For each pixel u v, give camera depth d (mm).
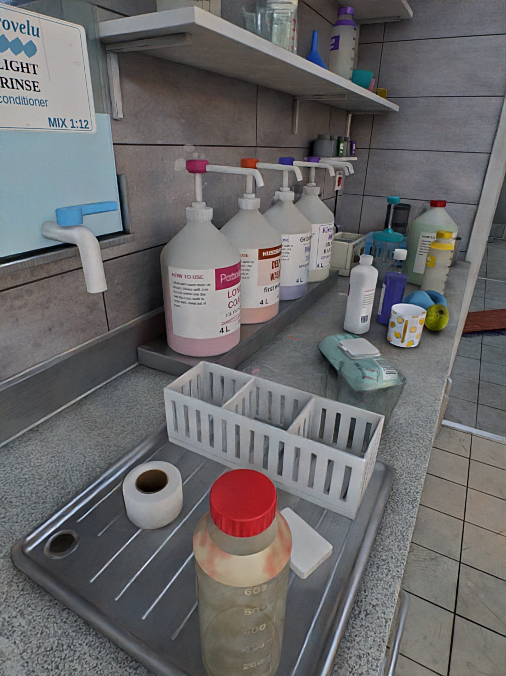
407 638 1185
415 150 1681
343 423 566
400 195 1777
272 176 1241
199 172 707
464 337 3141
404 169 1729
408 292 1327
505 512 1614
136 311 850
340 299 1250
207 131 915
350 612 394
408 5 1401
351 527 488
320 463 488
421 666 1117
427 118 1615
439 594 1307
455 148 1608
